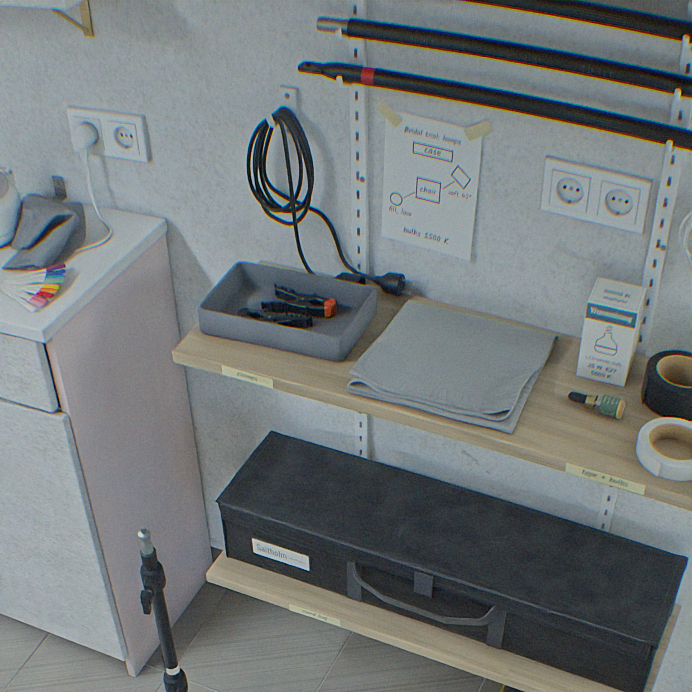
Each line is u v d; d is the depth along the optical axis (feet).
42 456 6.081
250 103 5.203
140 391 6.370
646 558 5.916
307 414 6.648
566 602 5.742
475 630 6.131
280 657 7.630
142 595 4.571
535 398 5.034
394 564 6.000
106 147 5.737
